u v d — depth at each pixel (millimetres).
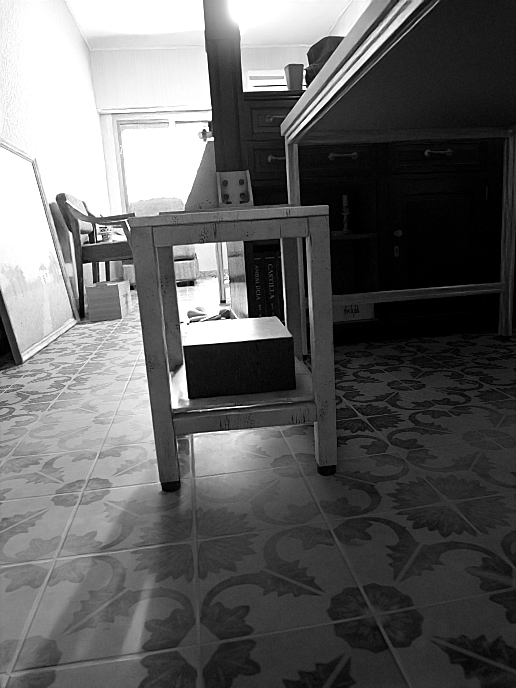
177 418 844
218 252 3408
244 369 894
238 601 593
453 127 1628
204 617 570
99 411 1328
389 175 1799
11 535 761
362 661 495
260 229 791
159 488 885
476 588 585
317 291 818
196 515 789
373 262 1947
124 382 1599
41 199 2827
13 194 2351
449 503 774
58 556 702
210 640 535
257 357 892
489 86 1161
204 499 838
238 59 872
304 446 1024
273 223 791
